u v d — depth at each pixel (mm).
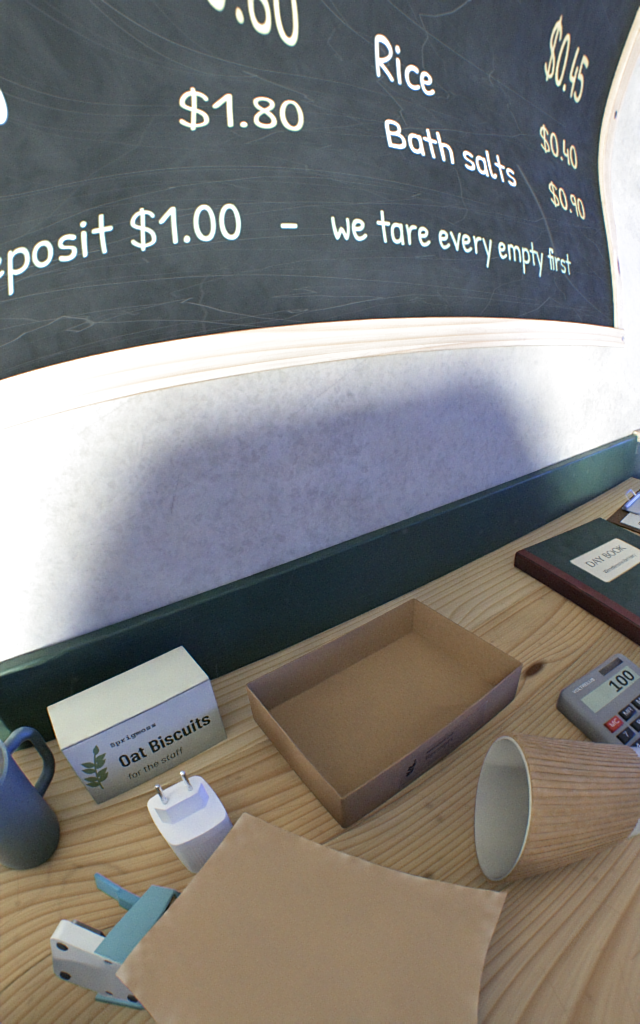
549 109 412
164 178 264
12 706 337
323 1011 119
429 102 331
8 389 261
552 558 556
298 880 185
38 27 186
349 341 388
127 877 250
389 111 318
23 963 184
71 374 282
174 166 262
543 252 494
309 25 250
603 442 757
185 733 346
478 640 406
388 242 381
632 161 572
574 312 568
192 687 339
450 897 166
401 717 383
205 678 345
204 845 252
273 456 415
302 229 337
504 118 382
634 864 208
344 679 433
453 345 453
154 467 361
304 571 459
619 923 181
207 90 238
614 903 190
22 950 189
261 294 342
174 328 318
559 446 670
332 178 329
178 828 250
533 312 518
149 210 271
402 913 162
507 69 358
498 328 480
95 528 351
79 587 359
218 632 429
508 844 255
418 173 366
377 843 278
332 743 365
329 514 472
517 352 544
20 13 183
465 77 336
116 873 252
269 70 251
